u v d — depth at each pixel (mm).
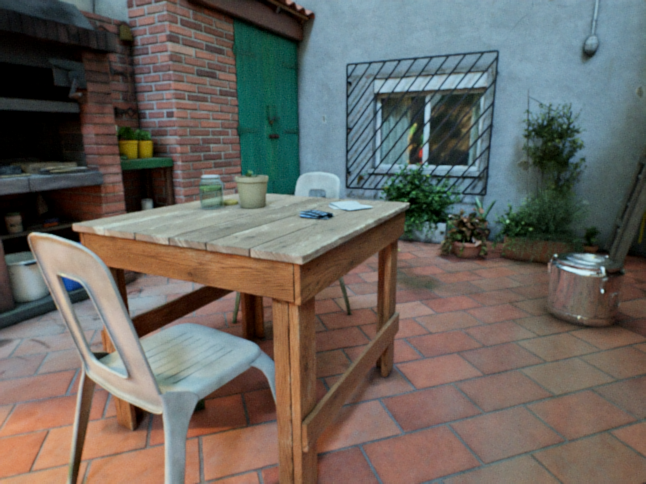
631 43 3572
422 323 2485
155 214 1577
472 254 3788
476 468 1398
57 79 2587
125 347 985
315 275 1115
